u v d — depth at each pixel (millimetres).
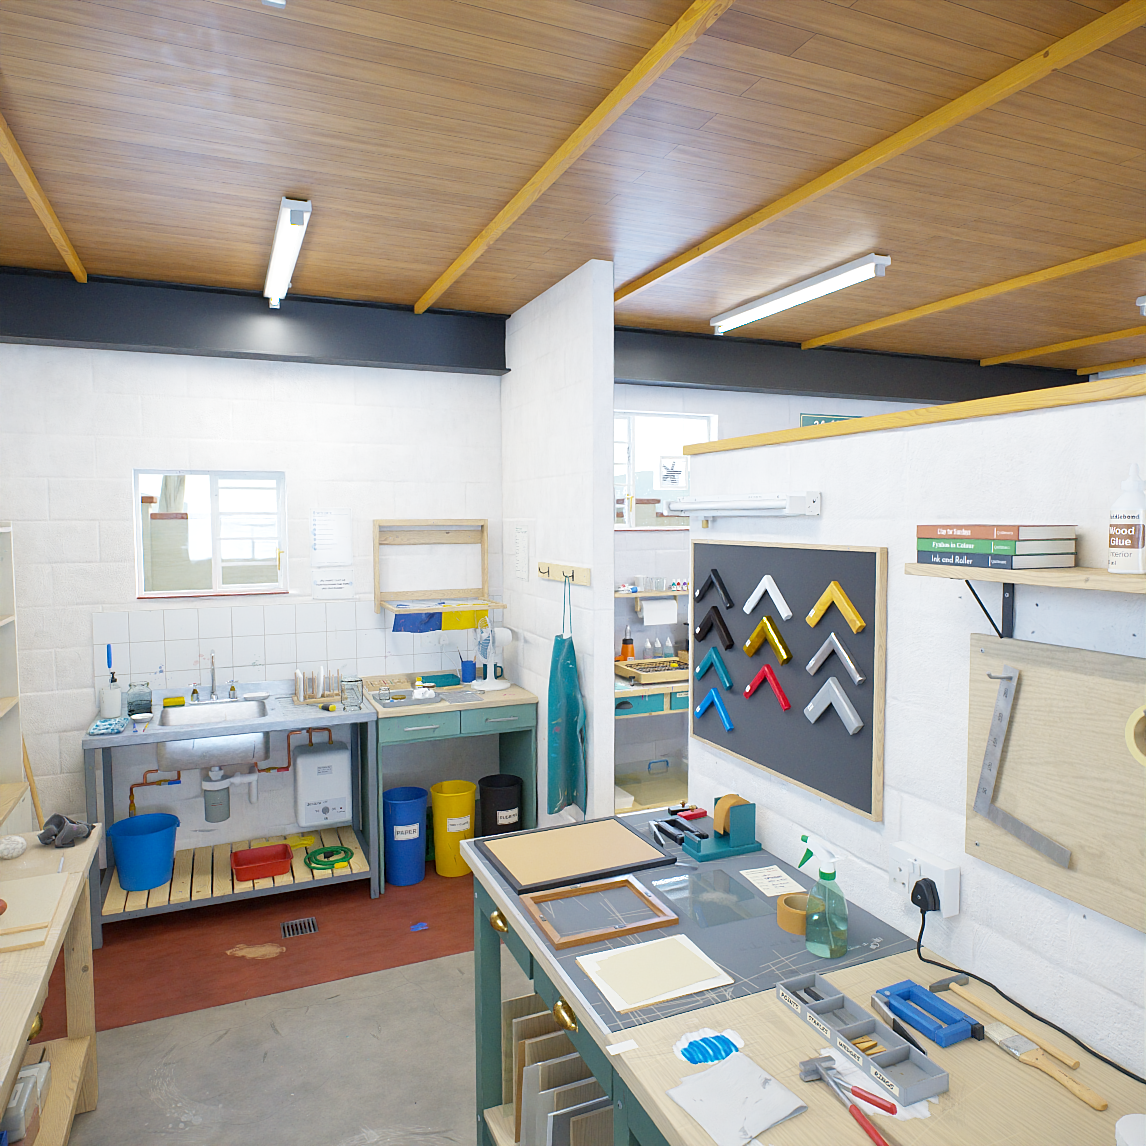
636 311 4437
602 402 3581
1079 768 1424
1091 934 1436
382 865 4001
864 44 1931
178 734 3577
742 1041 1443
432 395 4544
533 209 2958
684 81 2092
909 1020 1483
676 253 3461
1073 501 1444
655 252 3446
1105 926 1412
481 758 4773
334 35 1886
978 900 1651
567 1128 1876
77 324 3778
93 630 3957
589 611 3643
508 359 4543
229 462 4160
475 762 4760
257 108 2220
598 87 2119
